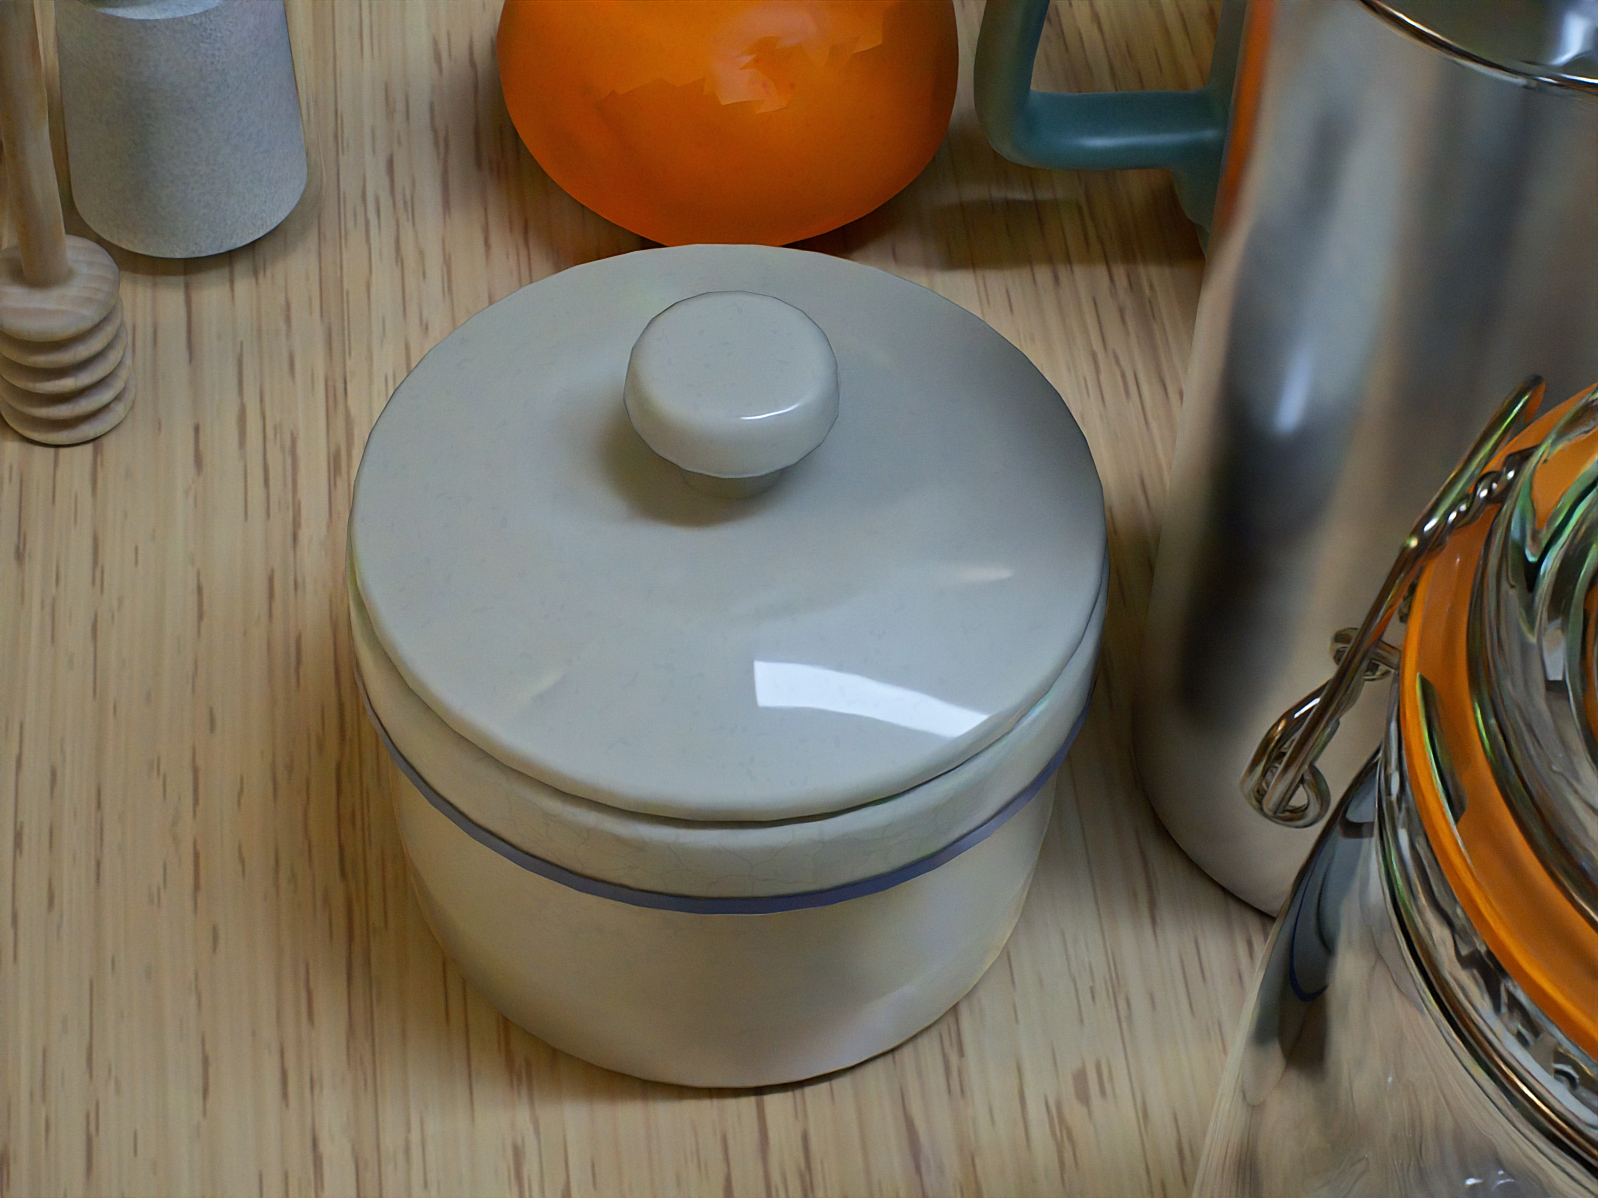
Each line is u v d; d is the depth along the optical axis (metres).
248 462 0.535
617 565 0.424
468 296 0.558
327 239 0.564
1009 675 0.424
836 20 0.532
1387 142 0.384
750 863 0.420
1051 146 0.539
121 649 0.511
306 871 0.488
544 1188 0.459
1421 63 0.373
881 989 0.454
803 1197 0.459
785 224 0.544
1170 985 0.482
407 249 0.564
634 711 0.416
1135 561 0.528
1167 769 0.489
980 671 0.423
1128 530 0.532
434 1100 0.466
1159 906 0.490
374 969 0.479
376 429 0.446
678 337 0.422
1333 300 0.405
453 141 0.579
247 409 0.541
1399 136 0.382
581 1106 0.467
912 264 0.565
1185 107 0.546
